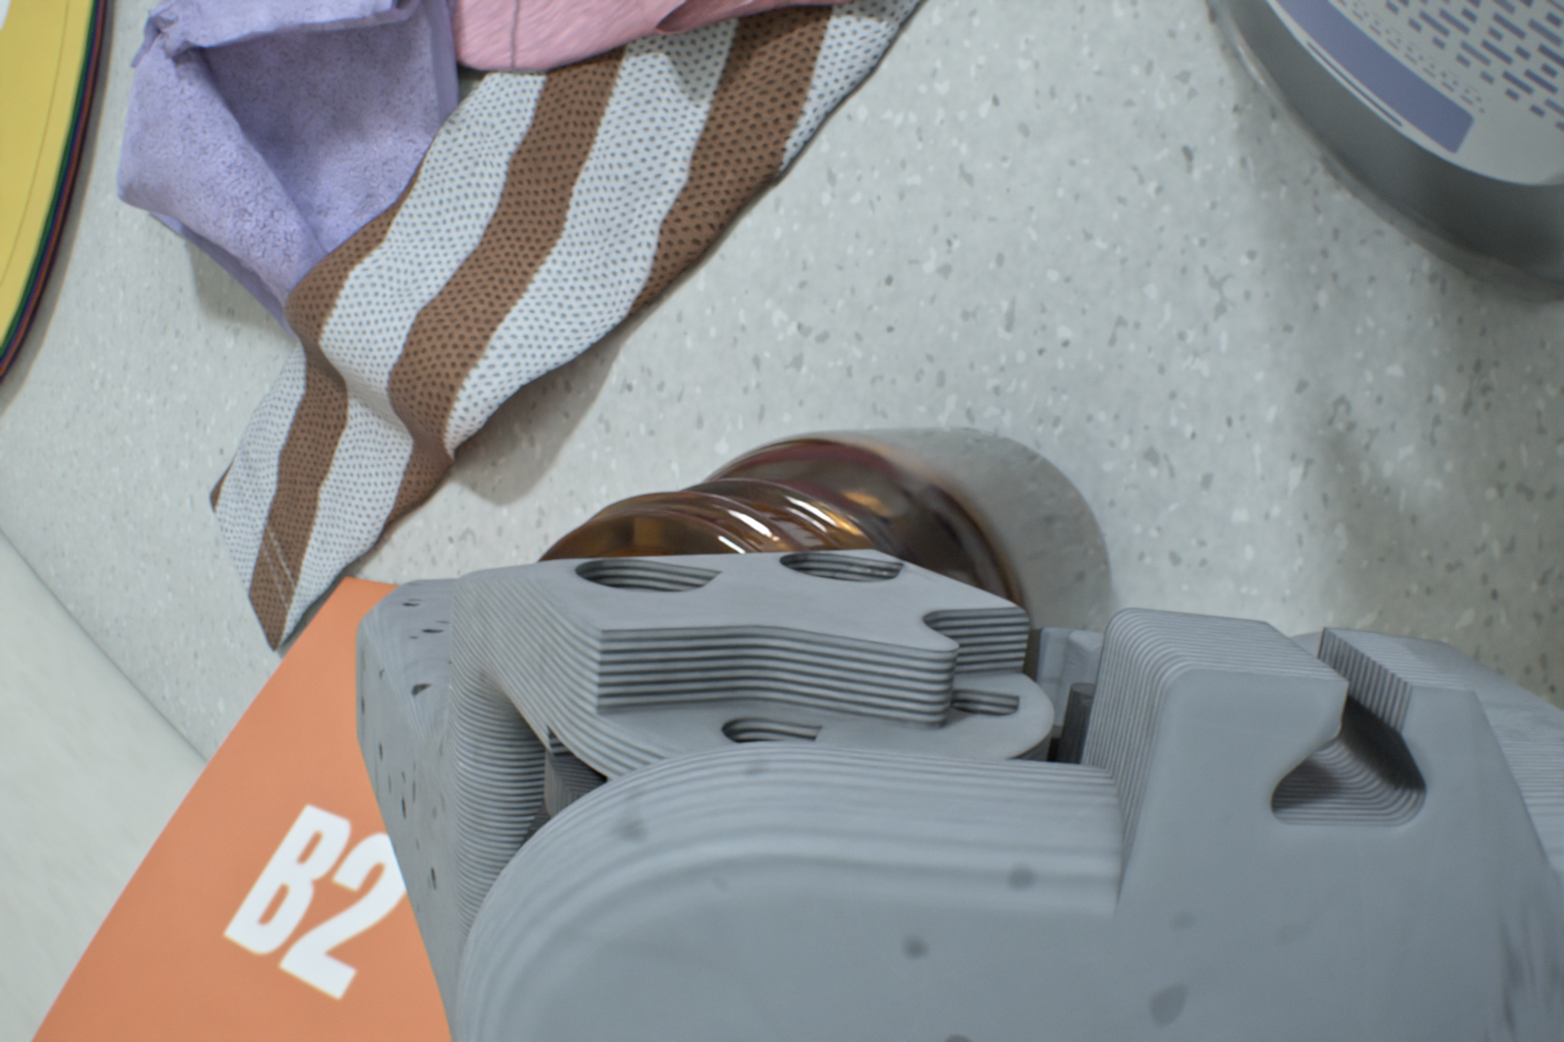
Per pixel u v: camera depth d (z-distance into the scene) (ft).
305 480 0.809
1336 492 0.501
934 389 0.590
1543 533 0.453
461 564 0.753
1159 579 0.547
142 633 0.975
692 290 0.648
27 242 0.967
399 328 0.687
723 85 0.614
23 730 0.865
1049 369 0.561
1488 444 0.462
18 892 0.687
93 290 0.974
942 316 0.583
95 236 0.968
